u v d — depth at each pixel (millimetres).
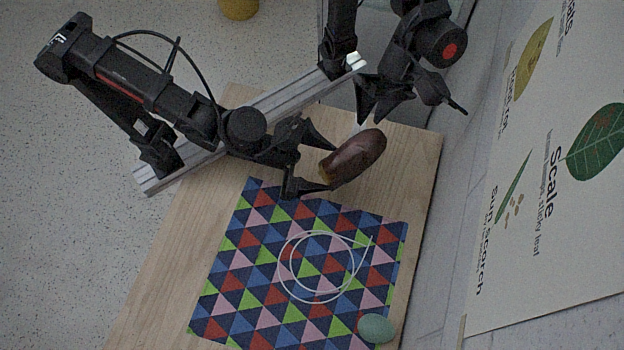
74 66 741
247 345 940
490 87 741
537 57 502
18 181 2060
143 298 984
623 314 229
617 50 311
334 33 998
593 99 327
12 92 2263
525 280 360
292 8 2465
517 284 375
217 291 987
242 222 1051
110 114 852
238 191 1085
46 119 2195
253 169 1109
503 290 405
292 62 2314
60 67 701
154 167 1041
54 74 737
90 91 788
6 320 1809
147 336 952
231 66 2310
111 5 2493
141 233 1948
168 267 1012
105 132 2160
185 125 746
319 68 1189
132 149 2119
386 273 997
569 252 299
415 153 1120
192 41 2381
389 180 1091
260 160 787
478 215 584
